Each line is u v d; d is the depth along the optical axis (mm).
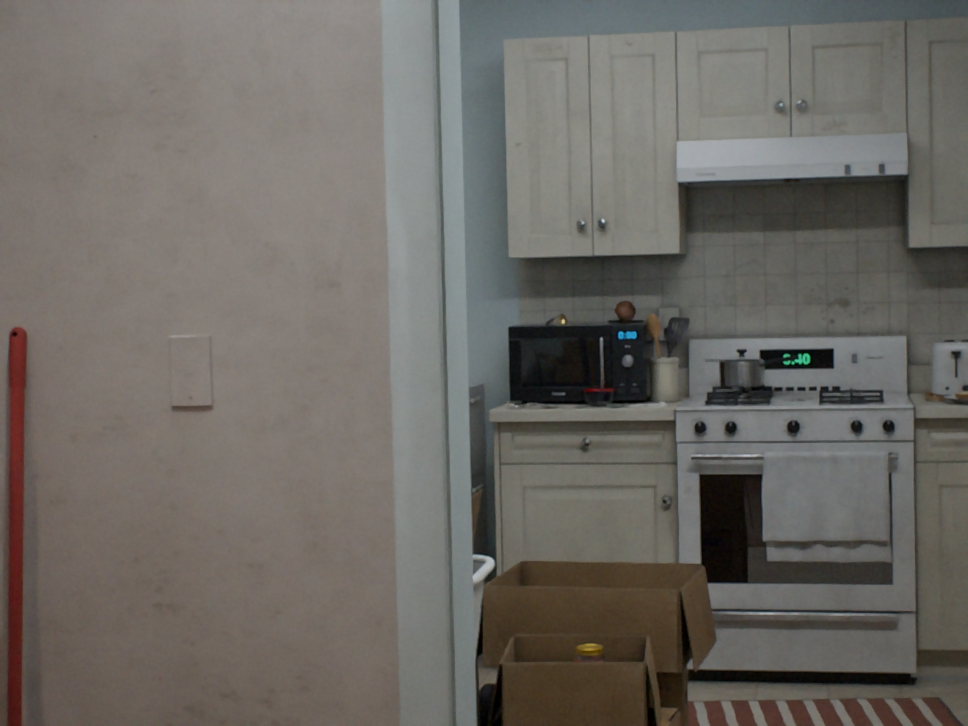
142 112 2973
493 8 6794
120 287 2994
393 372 2896
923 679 6105
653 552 6199
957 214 6199
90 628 3032
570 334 6370
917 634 6049
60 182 3005
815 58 6267
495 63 6802
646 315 6733
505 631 4715
